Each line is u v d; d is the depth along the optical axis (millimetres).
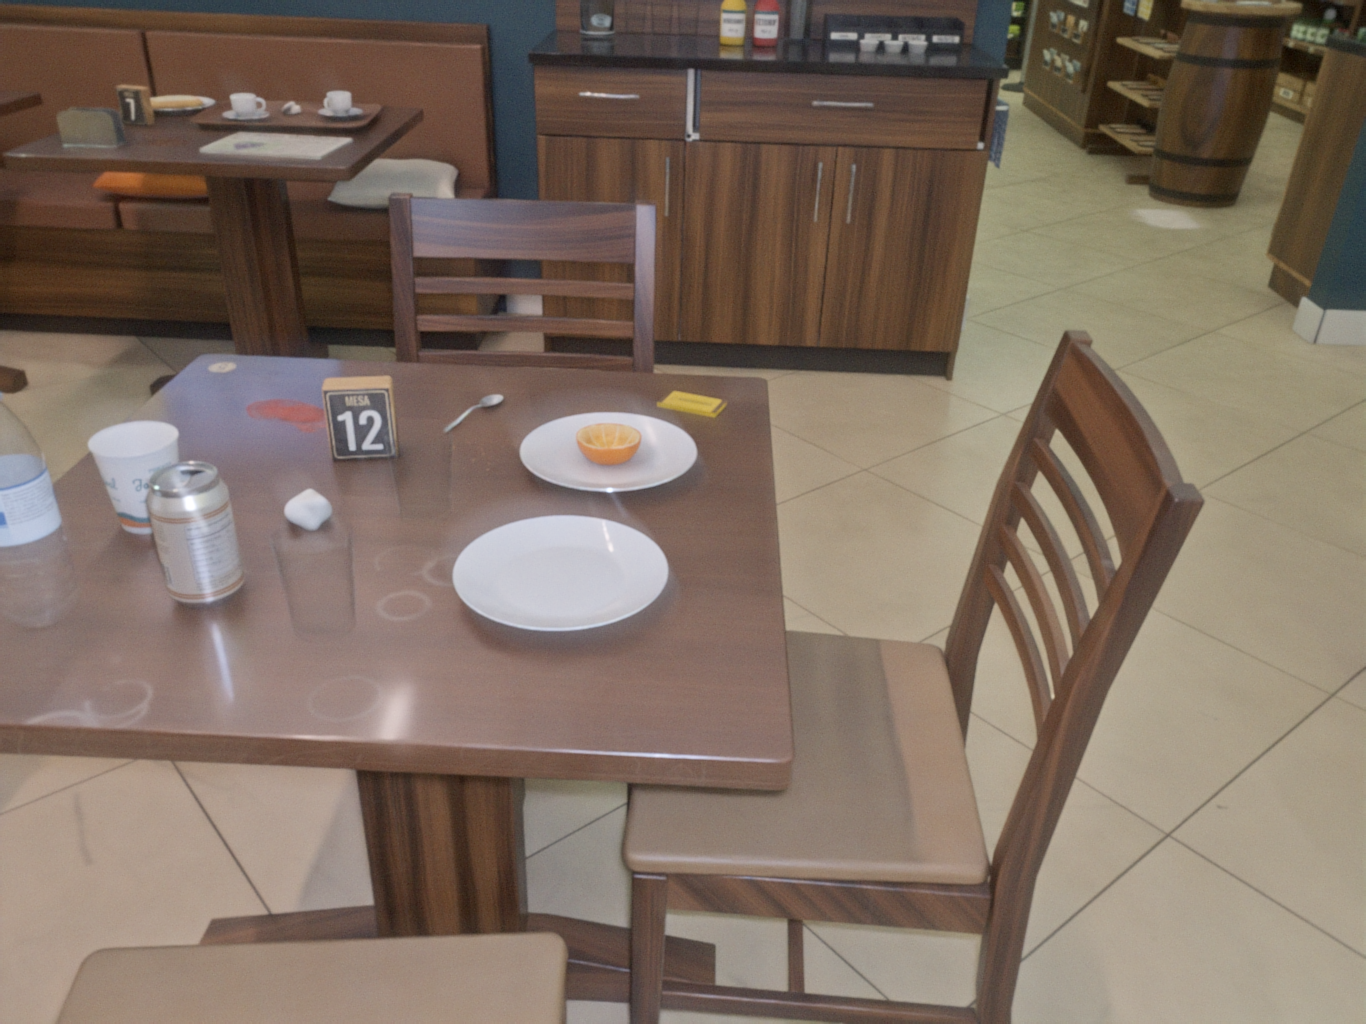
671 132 3192
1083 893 1741
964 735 1550
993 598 1441
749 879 1182
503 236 1781
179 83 3561
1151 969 1623
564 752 872
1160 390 3523
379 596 1048
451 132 3597
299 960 1044
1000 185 5925
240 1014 994
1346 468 3072
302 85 3547
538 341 3750
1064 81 7062
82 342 3622
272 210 2976
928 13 3456
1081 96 6810
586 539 1126
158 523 974
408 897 1377
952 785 1271
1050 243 4970
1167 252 4888
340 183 3343
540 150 3231
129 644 974
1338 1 7287
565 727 894
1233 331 4018
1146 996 1583
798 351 3557
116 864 1740
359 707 908
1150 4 5887
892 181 3233
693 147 3210
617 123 3186
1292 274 4282
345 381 1259
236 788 1889
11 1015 1511
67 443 2992
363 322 3570
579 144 3219
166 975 1027
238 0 3539
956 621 1474
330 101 2999
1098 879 1767
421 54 3488
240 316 3121
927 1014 1282
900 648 1497
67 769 1919
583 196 3289
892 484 2918
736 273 3382
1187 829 1867
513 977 1034
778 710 919
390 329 3631
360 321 3569
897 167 3214
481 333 3710
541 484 1251
